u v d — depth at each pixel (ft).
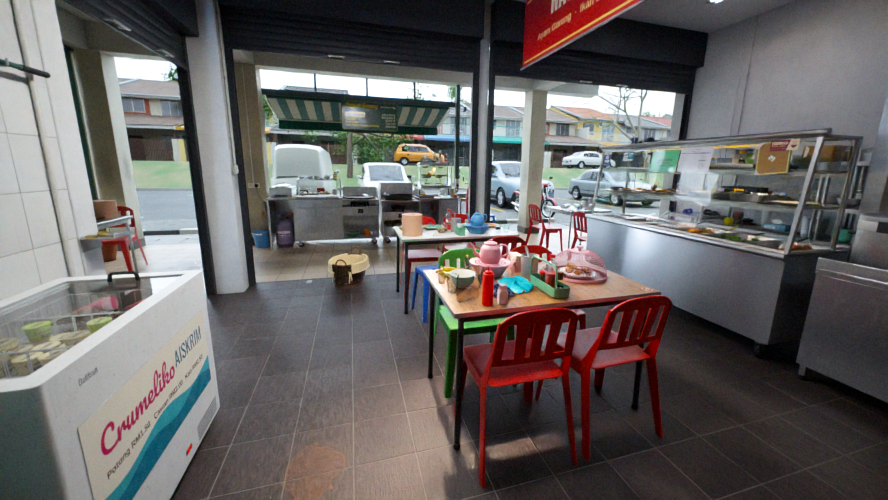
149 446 4.231
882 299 6.506
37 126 5.267
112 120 17.191
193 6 10.487
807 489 5.127
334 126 23.993
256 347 8.841
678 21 15.310
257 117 18.848
